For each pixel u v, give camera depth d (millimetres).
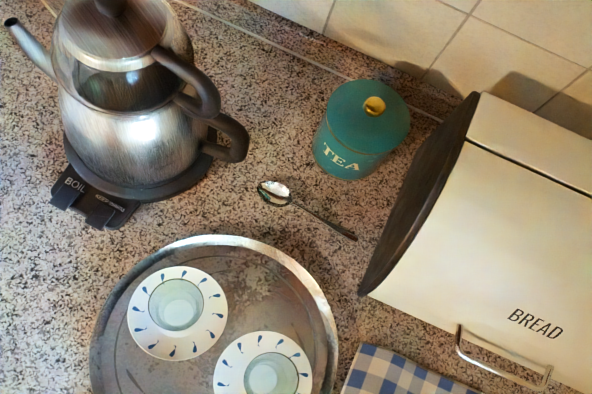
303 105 785
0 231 654
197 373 634
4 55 733
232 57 793
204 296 659
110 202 668
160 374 627
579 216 598
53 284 644
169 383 625
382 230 740
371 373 649
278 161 748
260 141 754
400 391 652
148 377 624
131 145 570
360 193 753
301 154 758
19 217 664
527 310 617
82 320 636
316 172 752
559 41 618
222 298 656
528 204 595
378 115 646
